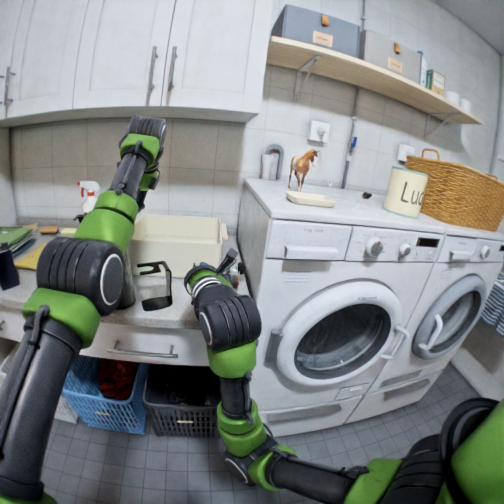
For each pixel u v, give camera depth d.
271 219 0.561
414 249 0.649
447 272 0.722
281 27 0.675
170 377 1.140
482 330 1.251
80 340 0.224
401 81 0.754
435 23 0.840
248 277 0.796
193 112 0.766
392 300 0.651
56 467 0.613
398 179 0.686
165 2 0.507
